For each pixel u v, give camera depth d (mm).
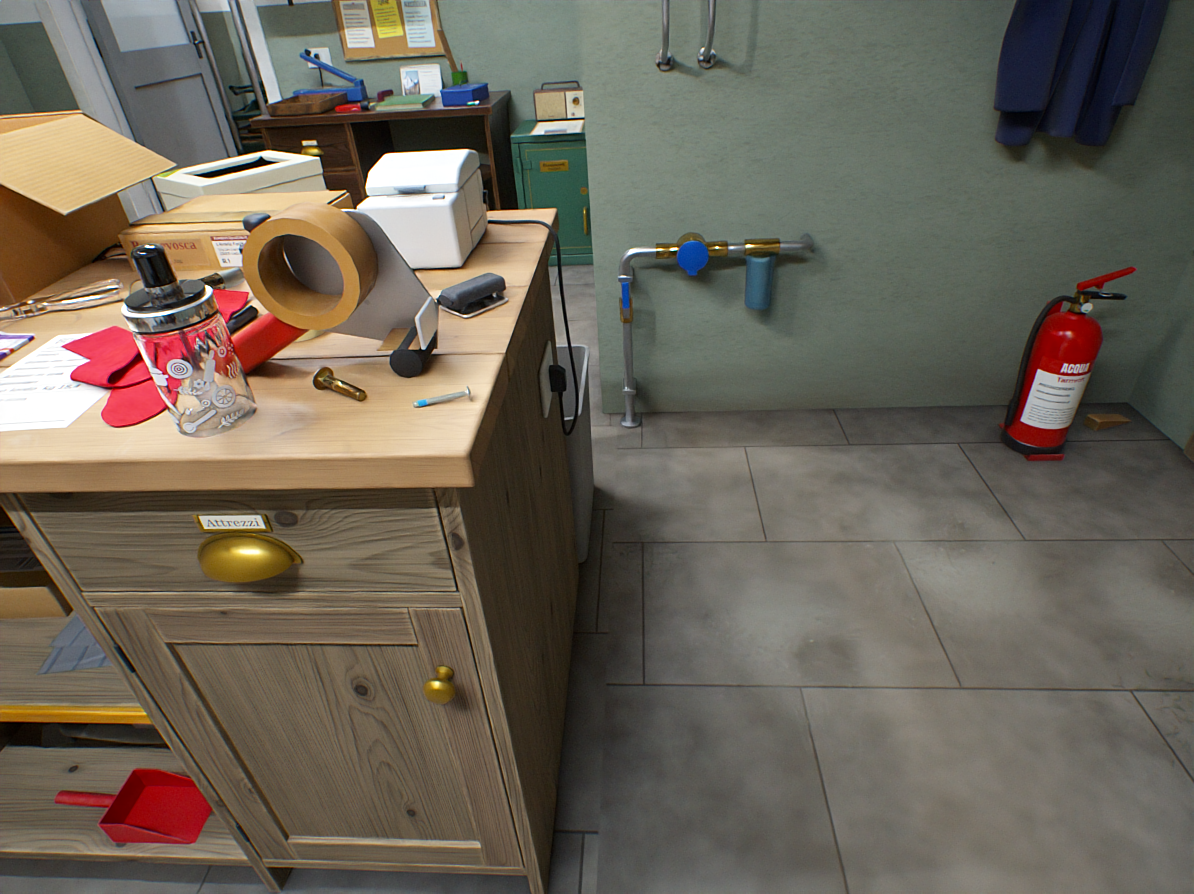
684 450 1961
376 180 880
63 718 812
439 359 669
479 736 784
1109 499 1677
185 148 4114
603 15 1563
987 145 1669
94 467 557
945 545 1578
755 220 1800
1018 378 1769
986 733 1188
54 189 843
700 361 2039
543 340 1095
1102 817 1061
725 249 1768
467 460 533
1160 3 1368
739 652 1361
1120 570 1483
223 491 598
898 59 1578
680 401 2120
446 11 3134
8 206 874
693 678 1317
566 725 1249
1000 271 1839
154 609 692
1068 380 1698
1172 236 1763
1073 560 1515
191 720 799
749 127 1676
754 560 1574
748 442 1976
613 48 1599
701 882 1018
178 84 4071
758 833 1071
